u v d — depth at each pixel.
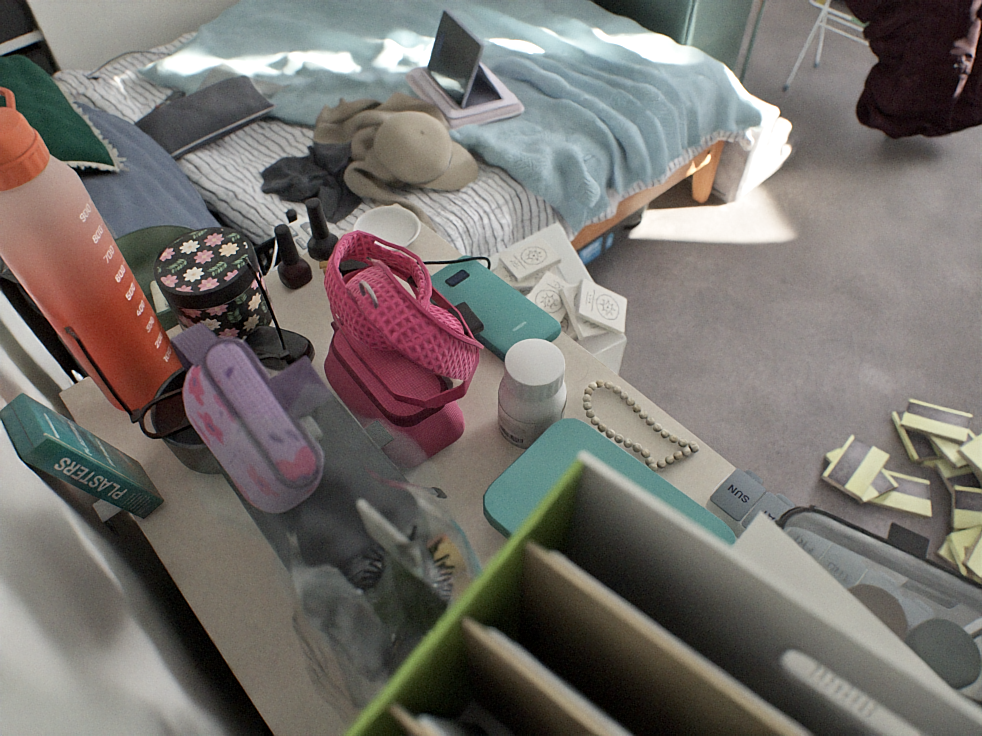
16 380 0.628
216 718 0.460
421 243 0.745
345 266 0.658
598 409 0.612
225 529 0.542
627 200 2.108
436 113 1.816
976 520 1.689
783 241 2.397
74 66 2.216
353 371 0.564
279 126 1.910
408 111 1.653
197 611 0.501
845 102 2.958
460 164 1.730
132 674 0.343
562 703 0.185
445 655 0.204
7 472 0.377
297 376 0.307
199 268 0.609
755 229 2.434
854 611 0.290
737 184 2.443
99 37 2.217
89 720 0.247
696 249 2.369
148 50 2.211
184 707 0.398
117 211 1.275
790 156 2.632
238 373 0.297
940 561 1.675
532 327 0.650
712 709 0.201
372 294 0.457
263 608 0.503
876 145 2.761
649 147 1.957
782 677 0.229
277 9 2.305
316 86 1.942
